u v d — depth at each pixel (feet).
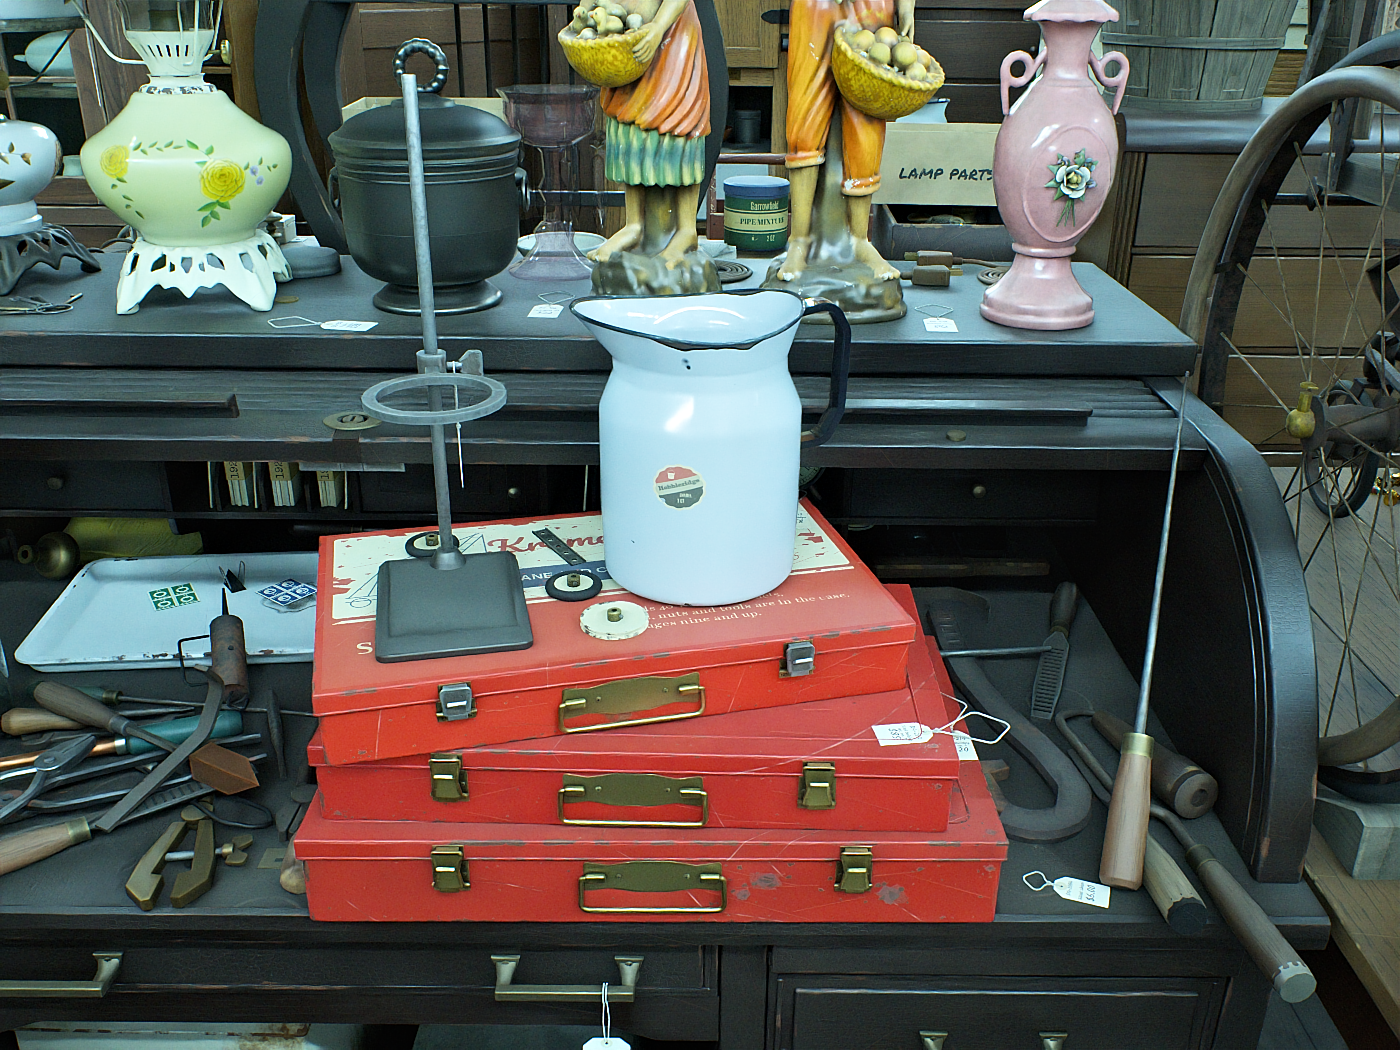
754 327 3.163
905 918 2.972
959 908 2.961
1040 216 3.922
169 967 3.150
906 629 3.001
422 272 2.851
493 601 2.971
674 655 2.864
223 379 3.887
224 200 3.981
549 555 3.323
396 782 2.876
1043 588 4.609
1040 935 3.009
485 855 2.877
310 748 2.835
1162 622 3.762
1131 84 9.324
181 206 3.939
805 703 3.021
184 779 3.366
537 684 2.803
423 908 2.947
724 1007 3.219
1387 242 3.420
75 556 4.565
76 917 2.996
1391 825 3.126
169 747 3.412
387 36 13.960
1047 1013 3.208
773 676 2.966
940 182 5.493
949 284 4.624
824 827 2.903
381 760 2.844
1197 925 2.932
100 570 4.557
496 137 3.967
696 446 2.858
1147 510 3.898
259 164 4.013
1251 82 9.126
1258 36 8.924
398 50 3.977
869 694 3.062
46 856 3.127
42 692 3.584
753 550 3.006
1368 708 3.935
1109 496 4.262
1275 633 3.060
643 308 3.155
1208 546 3.426
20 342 3.926
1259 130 3.570
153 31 3.902
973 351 3.934
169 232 4.043
